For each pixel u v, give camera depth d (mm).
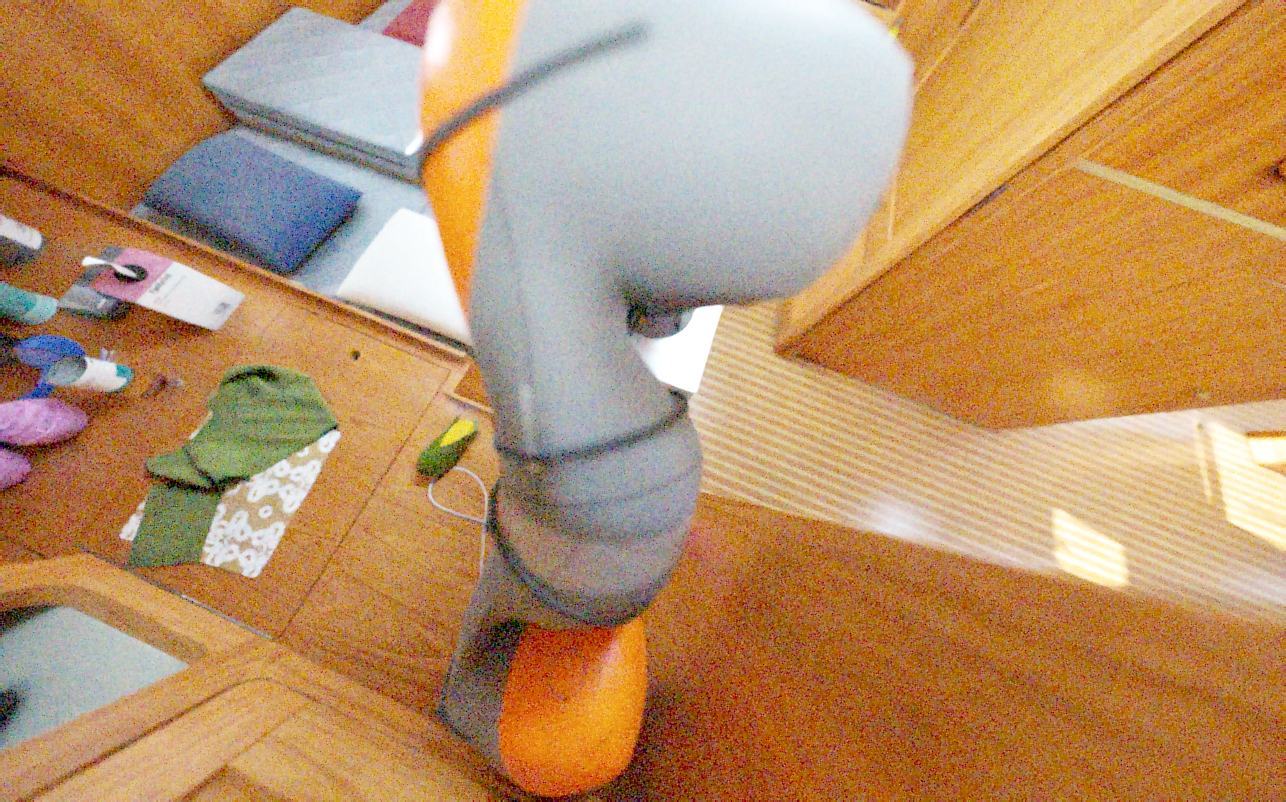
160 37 911
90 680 233
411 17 1283
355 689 257
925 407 1593
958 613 107
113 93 878
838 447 1497
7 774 150
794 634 175
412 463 633
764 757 161
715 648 251
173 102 971
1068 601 84
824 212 106
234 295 714
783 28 82
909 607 122
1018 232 776
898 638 122
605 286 134
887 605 131
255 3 1044
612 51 86
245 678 232
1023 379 1199
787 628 182
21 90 769
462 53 100
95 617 244
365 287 824
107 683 233
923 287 1010
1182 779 61
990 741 88
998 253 836
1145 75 488
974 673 97
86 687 231
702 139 91
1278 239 620
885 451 1508
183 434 637
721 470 1424
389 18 1316
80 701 229
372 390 690
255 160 888
